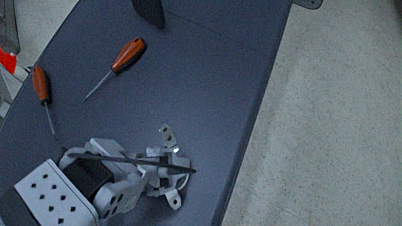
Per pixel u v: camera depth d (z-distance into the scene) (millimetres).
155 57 376
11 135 332
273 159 1192
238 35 387
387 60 1404
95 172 142
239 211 1108
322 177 1153
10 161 317
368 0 1601
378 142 1208
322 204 1106
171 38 388
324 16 1529
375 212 1077
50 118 327
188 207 295
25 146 325
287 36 1466
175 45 383
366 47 1439
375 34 1481
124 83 360
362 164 1168
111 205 140
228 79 358
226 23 397
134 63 372
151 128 333
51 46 393
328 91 1325
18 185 112
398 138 1211
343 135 1229
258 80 358
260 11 406
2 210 98
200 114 339
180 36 389
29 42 1511
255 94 351
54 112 345
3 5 1410
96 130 334
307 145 1214
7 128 337
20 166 314
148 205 296
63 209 114
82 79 364
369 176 1144
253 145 1220
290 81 1351
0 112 871
